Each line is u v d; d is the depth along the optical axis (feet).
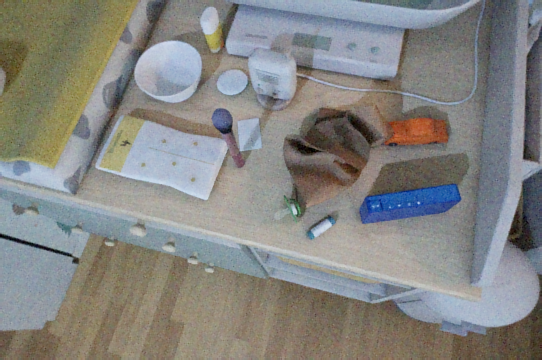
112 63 2.129
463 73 2.153
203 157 1.961
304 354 4.366
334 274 3.451
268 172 2.015
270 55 1.868
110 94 2.149
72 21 2.320
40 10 2.380
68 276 4.791
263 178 2.005
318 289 4.617
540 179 3.592
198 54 2.144
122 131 2.062
